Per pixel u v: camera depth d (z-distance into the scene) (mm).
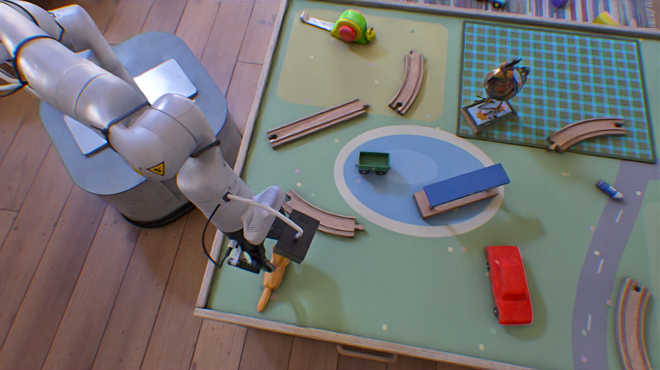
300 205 792
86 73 460
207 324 1217
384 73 923
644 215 788
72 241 1320
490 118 852
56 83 454
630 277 732
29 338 1210
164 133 447
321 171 833
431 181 821
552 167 829
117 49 1239
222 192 532
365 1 990
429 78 916
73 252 1306
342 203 806
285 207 791
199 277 1271
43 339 1208
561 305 727
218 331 1209
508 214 792
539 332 710
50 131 1133
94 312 1235
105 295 1254
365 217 794
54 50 467
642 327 700
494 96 772
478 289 739
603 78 906
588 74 910
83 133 1117
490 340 706
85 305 1244
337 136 863
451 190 731
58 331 1216
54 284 1269
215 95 1171
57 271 1284
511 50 939
